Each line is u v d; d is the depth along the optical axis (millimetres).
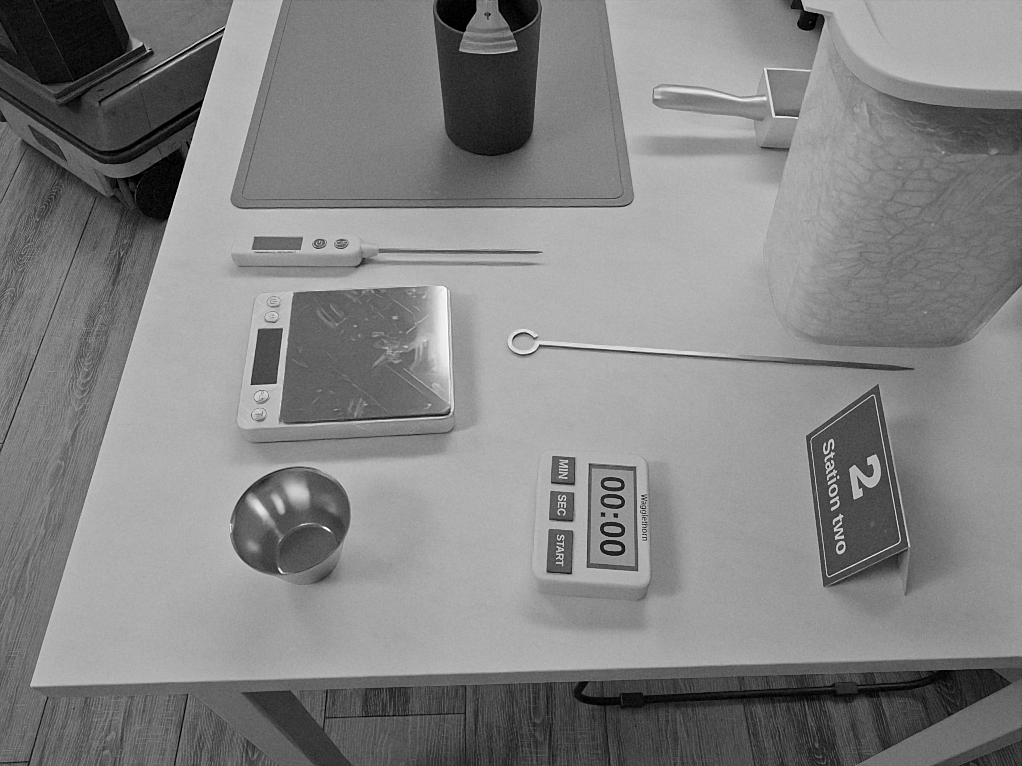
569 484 445
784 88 648
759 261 570
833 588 433
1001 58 365
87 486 1290
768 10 752
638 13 747
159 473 469
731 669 416
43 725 1086
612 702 1097
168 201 1613
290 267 562
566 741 1080
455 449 480
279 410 473
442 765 1062
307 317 512
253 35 722
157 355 518
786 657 412
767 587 433
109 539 446
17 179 1699
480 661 410
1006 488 469
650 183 615
